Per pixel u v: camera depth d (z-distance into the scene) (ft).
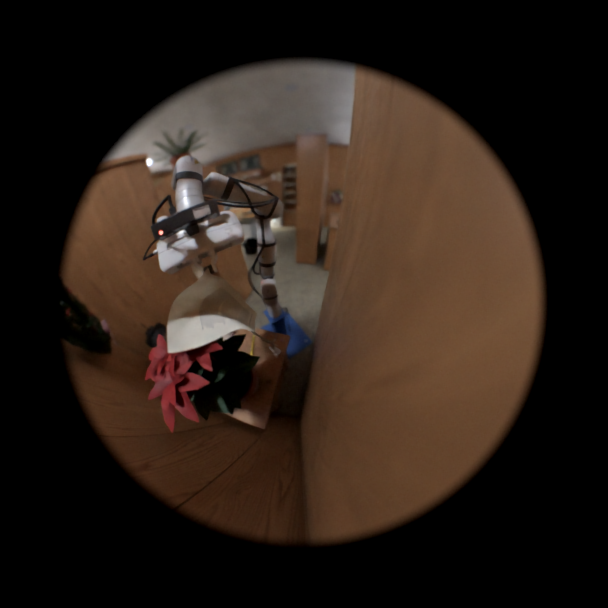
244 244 7.719
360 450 0.172
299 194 4.466
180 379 0.458
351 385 0.376
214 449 0.491
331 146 6.466
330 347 0.956
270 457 0.648
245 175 8.913
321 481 0.231
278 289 5.778
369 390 0.256
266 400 1.408
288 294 5.576
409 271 0.197
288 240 9.774
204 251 0.658
